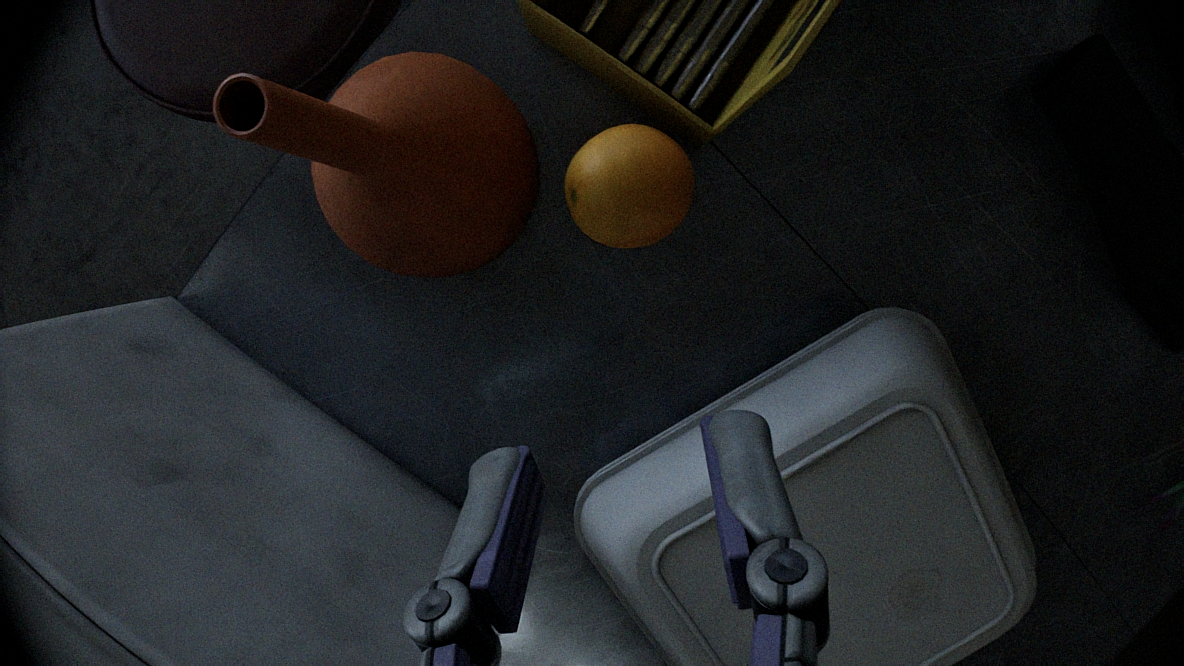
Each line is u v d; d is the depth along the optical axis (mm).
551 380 360
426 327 352
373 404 362
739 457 104
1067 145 334
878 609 305
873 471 288
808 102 328
